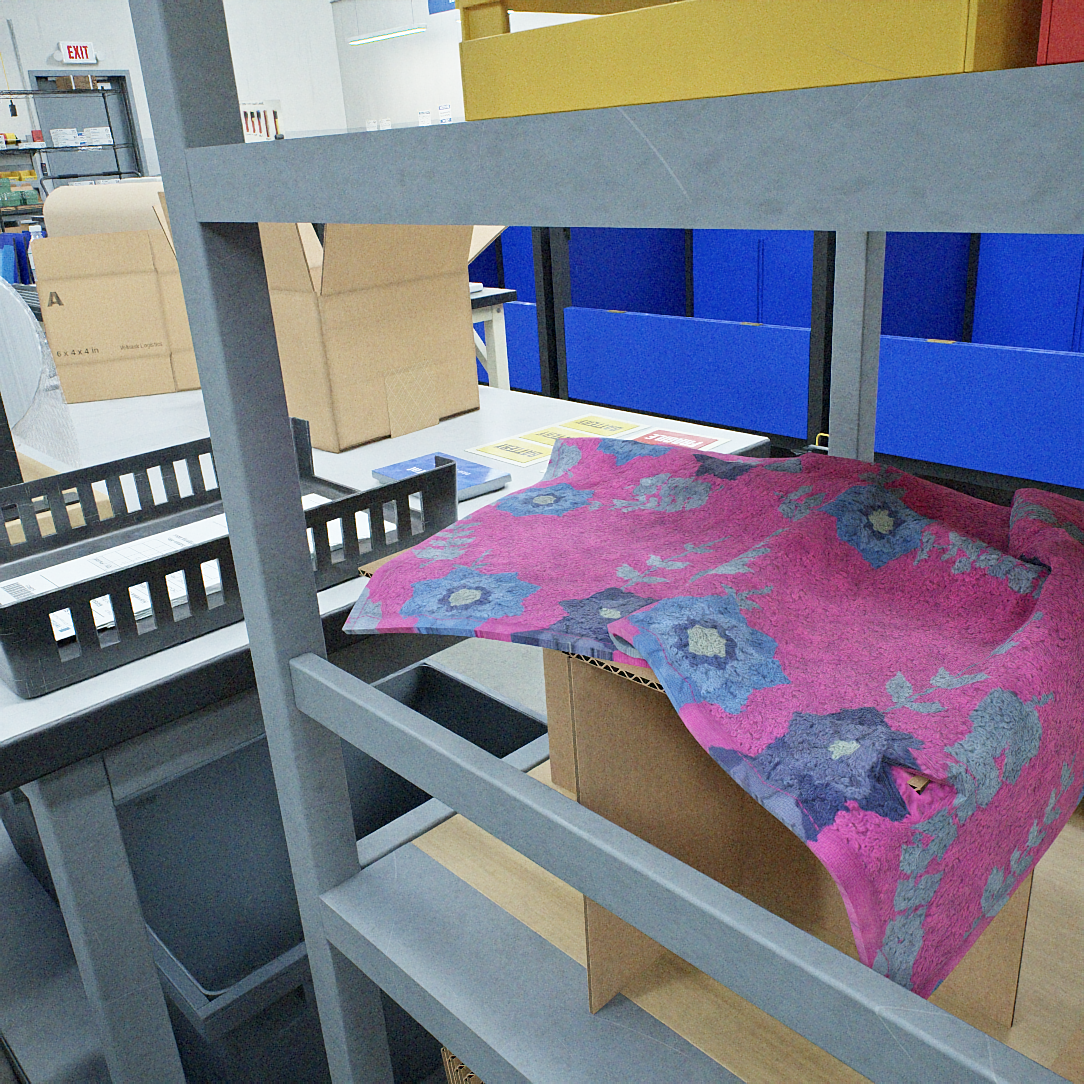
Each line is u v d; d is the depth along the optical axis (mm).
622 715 454
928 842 324
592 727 441
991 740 334
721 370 3517
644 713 466
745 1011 487
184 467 1066
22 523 821
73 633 673
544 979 513
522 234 5195
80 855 648
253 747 1298
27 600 593
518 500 589
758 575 425
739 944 335
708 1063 461
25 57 9802
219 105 444
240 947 1324
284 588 521
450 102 10839
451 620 450
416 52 10999
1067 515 470
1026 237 3436
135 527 882
